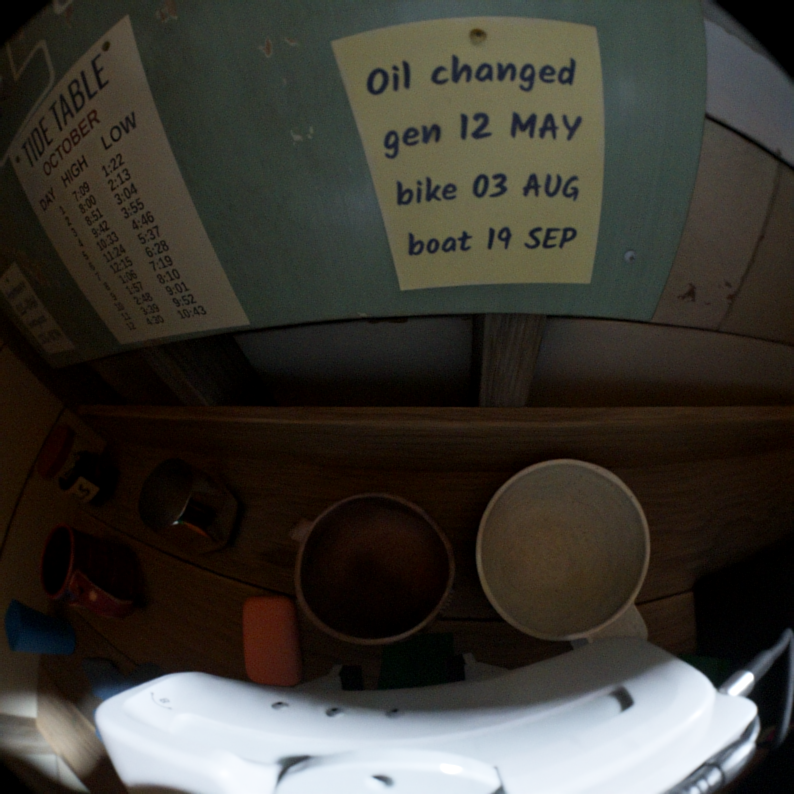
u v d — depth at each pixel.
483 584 0.160
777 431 0.157
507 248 0.120
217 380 0.308
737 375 0.238
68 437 0.273
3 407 0.263
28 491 0.301
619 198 0.086
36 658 0.189
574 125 0.068
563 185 0.090
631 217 0.091
